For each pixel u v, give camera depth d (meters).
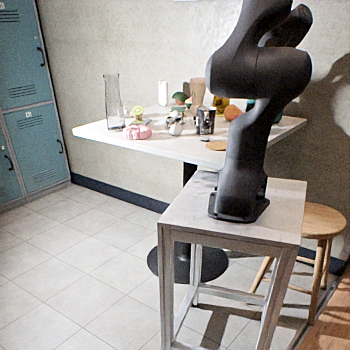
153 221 2.344
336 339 1.484
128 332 1.543
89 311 1.656
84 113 2.376
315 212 1.452
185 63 1.739
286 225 0.921
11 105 2.225
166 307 1.160
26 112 2.320
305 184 1.128
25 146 2.411
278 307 0.993
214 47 1.611
